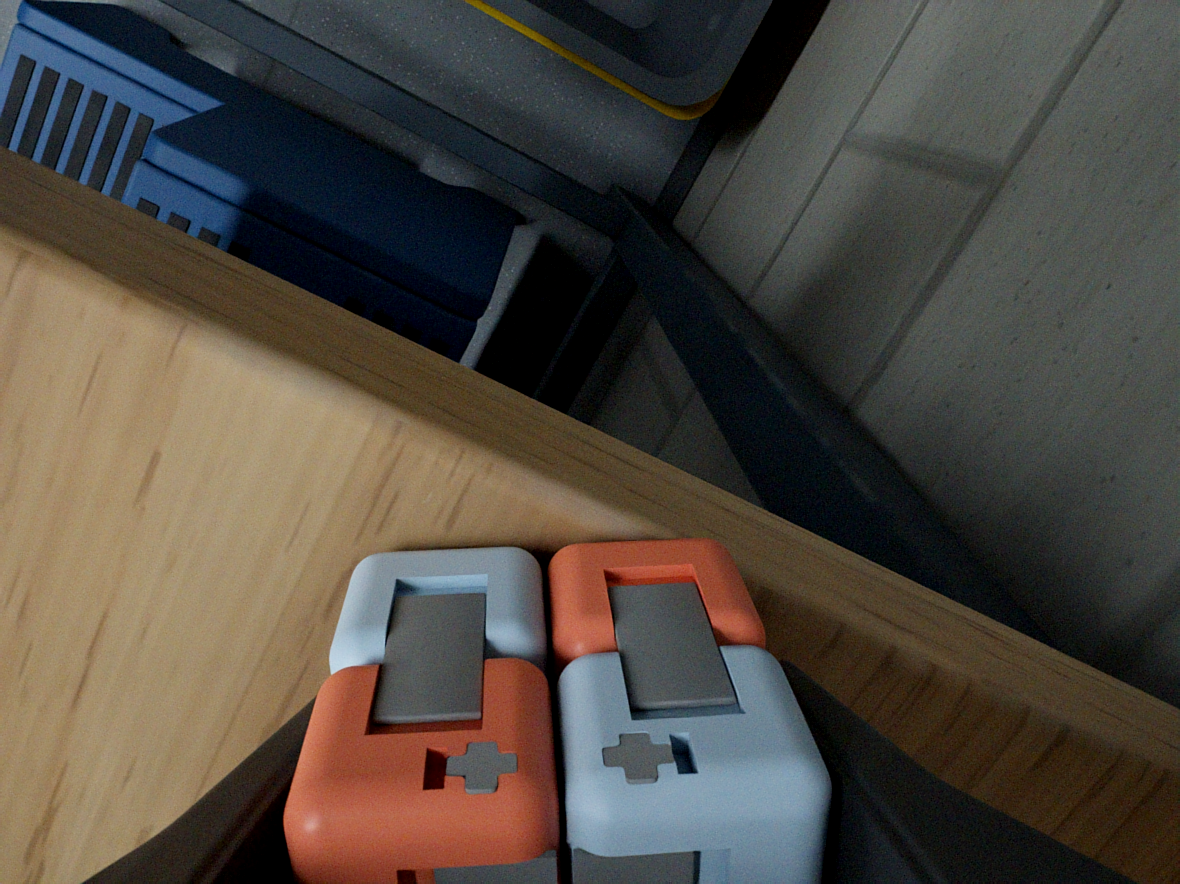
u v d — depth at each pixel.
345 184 0.658
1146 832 0.126
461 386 0.113
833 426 0.344
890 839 0.062
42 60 0.683
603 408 0.824
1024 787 0.121
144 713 0.107
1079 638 0.254
